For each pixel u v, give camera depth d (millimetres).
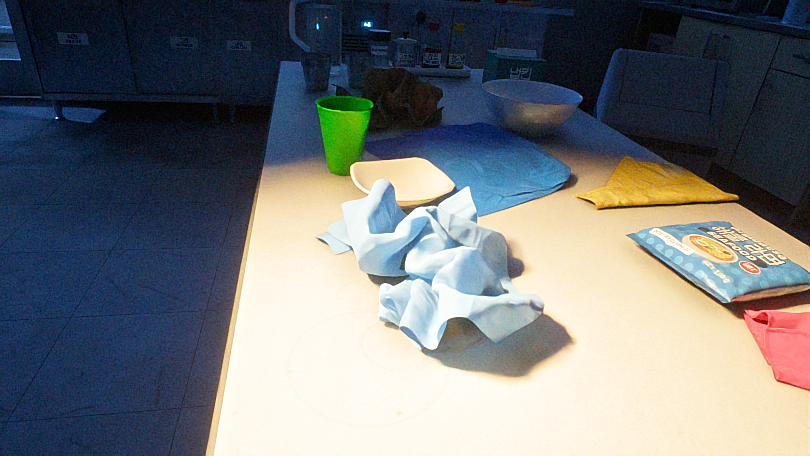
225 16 2903
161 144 2863
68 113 3218
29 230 1961
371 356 425
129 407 1269
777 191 2575
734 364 450
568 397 401
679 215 723
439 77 1421
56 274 1727
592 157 917
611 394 407
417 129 984
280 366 407
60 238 1928
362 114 707
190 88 3136
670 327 491
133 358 1415
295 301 483
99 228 2014
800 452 370
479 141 882
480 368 422
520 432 368
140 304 1623
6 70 3341
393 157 837
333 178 746
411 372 412
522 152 843
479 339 454
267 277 514
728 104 2864
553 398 399
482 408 385
